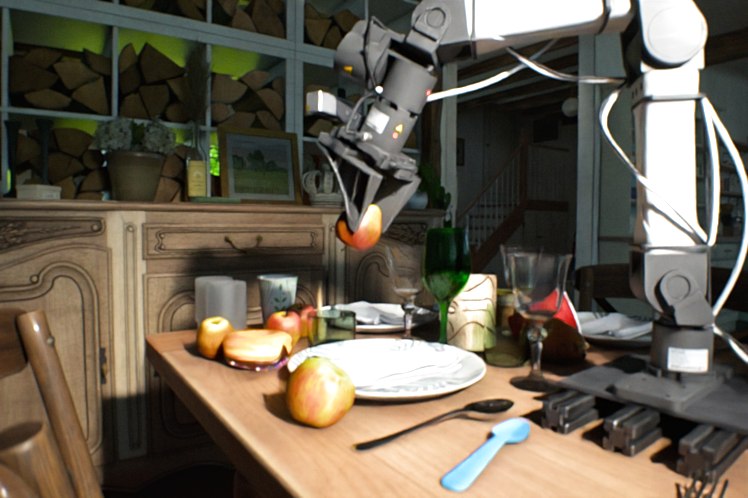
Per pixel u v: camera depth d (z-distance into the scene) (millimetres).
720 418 448
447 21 560
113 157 1656
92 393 1468
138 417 1552
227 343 722
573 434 507
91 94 1822
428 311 1107
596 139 3994
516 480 414
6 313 618
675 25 501
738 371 718
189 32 1998
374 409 578
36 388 1386
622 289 1303
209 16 2045
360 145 611
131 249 1524
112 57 1853
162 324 1571
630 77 573
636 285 564
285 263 1812
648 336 925
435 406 588
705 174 520
